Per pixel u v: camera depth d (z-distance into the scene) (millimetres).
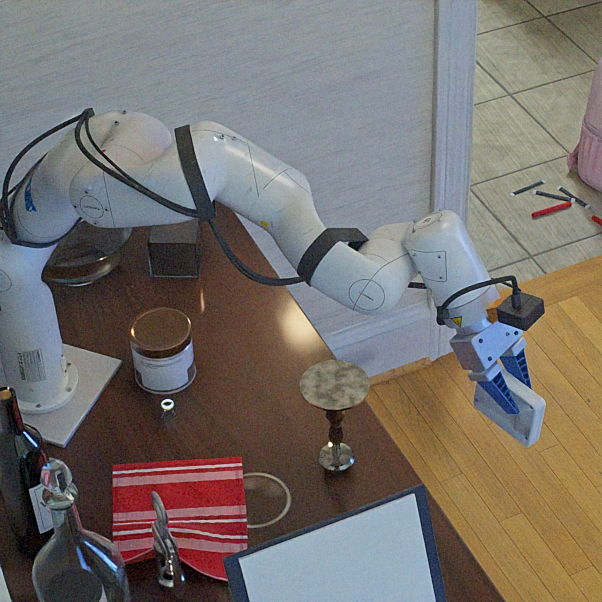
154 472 2192
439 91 2943
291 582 1695
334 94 2859
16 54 2508
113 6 2532
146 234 2596
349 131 2933
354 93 2879
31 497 1985
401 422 3305
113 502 2151
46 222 2018
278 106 2820
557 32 4450
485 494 3142
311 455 2209
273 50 2734
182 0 2584
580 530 3058
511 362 1904
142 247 2571
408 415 3319
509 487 3153
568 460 3202
